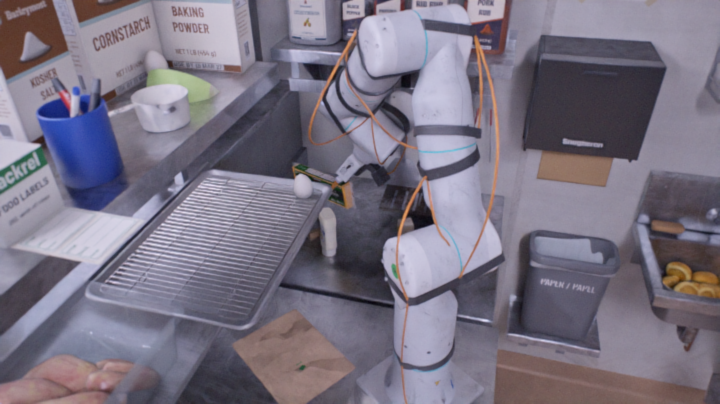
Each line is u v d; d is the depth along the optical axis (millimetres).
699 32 1440
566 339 1951
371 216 1764
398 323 1044
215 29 999
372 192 1888
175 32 1022
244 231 1102
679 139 1609
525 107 1686
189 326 886
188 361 824
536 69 1506
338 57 1512
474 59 1440
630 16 1465
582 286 1795
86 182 681
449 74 891
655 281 1521
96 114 655
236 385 1214
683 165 1648
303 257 1592
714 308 1448
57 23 797
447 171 911
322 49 1535
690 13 1422
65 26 848
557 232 1869
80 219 625
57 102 686
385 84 1001
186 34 1019
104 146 677
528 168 1797
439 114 888
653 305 1497
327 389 1200
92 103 672
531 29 1554
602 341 2117
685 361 2057
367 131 1231
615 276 1935
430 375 1079
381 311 1400
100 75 900
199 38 1017
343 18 1563
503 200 1832
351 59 1013
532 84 1596
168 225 1089
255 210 1166
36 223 617
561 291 1832
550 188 1815
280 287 1484
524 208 1886
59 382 740
